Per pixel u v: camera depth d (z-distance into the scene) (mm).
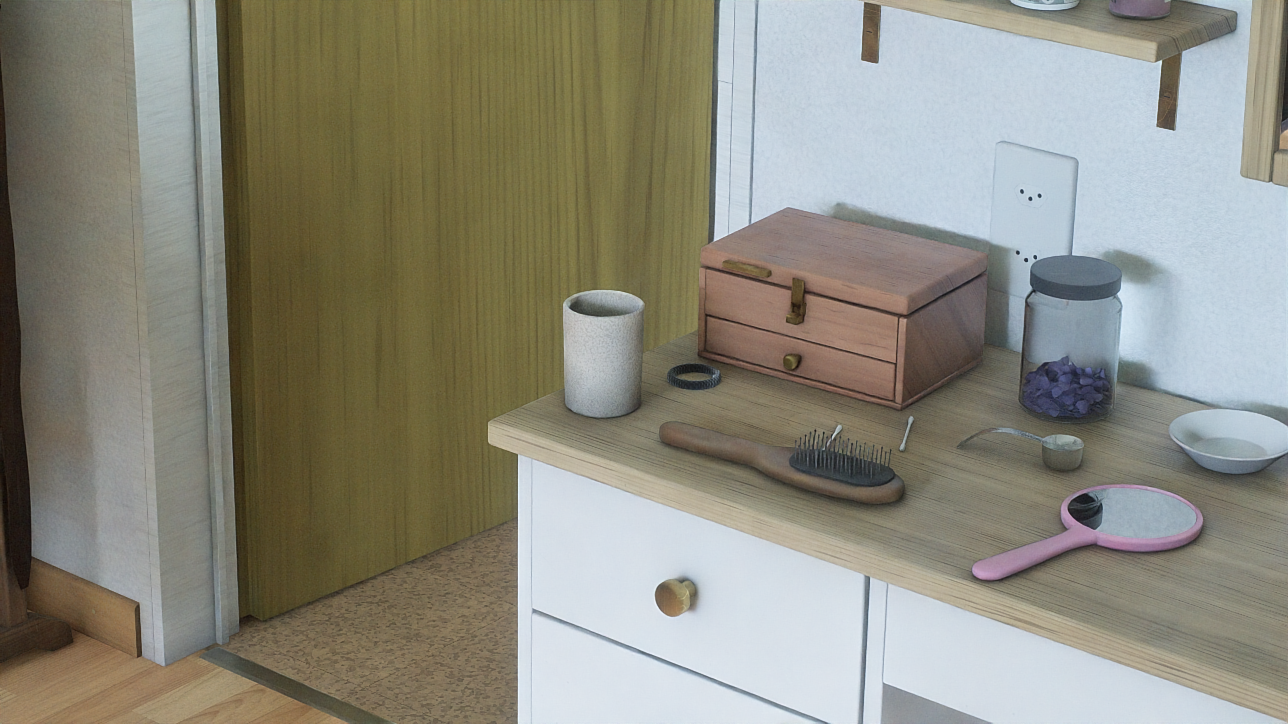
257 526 3834
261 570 3854
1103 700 2273
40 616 3781
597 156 4117
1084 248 2711
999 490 2468
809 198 2899
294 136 3693
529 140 4007
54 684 3725
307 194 3735
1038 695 2312
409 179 3860
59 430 3784
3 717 3643
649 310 4288
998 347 2775
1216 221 2614
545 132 4026
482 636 3868
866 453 2536
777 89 2886
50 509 3844
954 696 2366
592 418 2598
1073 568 2330
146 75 3497
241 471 3817
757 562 2462
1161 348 2688
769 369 2697
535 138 4015
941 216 2803
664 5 4135
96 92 3547
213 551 3789
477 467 4107
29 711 3658
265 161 3669
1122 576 2318
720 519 2446
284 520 3860
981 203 2770
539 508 2609
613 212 4173
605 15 4051
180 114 3556
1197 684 2187
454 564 4069
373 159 3803
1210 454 2483
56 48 3572
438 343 3983
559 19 3987
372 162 3803
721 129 2937
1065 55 2665
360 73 3746
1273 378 2622
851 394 2651
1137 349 2705
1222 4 2550
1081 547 2367
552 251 4101
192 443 3712
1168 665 2199
